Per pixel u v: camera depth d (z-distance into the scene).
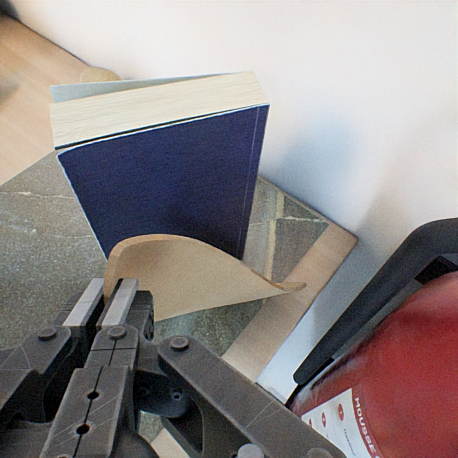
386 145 0.293
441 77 0.236
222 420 0.084
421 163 0.284
